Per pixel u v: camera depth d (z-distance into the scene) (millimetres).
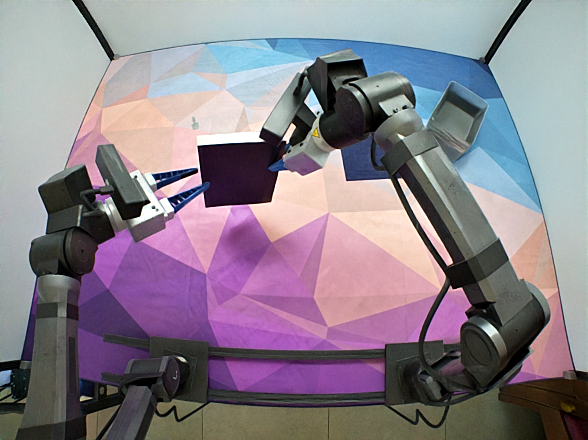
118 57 988
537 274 697
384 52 964
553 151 696
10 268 618
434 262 716
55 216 322
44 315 269
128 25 869
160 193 786
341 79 346
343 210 763
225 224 754
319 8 860
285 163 477
